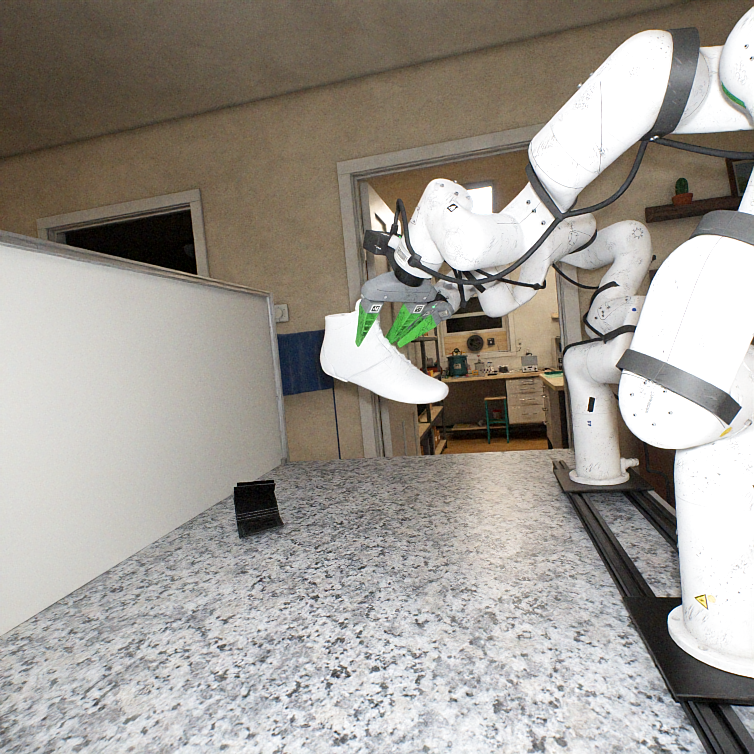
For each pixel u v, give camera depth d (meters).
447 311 0.972
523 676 0.550
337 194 2.287
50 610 0.814
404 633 0.654
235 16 1.763
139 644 0.687
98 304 0.991
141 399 1.091
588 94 0.514
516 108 2.087
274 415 1.763
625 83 0.485
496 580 0.775
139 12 1.699
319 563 0.900
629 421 0.480
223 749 0.486
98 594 0.857
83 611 0.800
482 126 2.122
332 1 1.733
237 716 0.529
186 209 2.500
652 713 0.481
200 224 2.441
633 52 0.476
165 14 1.720
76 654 0.677
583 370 1.091
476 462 1.540
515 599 0.713
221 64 2.036
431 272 0.718
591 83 0.513
